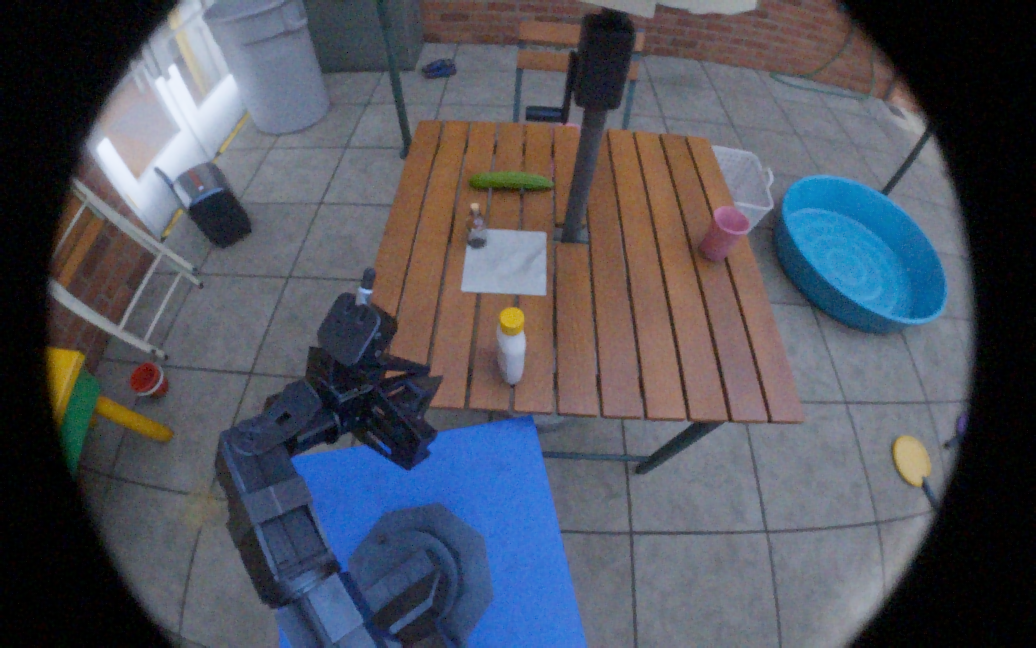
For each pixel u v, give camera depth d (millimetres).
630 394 665
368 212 1891
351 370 307
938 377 1493
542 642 518
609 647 1044
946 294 1484
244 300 1619
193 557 1117
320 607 220
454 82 2528
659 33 2699
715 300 768
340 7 2233
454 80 2542
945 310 1686
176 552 1118
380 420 345
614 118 2348
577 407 651
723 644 1040
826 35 2499
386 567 494
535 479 634
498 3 2600
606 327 731
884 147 2406
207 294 1631
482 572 556
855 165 2248
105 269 1461
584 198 749
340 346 296
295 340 1527
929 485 1227
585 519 1226
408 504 610
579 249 827
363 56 2512
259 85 1943
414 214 869
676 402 659
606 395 663
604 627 1072
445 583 430
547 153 989
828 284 1501
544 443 1346
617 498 1259
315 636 212
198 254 1747
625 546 1187
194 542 1140
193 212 1532
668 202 908
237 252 1753
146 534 1134
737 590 1116
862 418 1402
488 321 732
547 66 1296
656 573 1146
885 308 1668
